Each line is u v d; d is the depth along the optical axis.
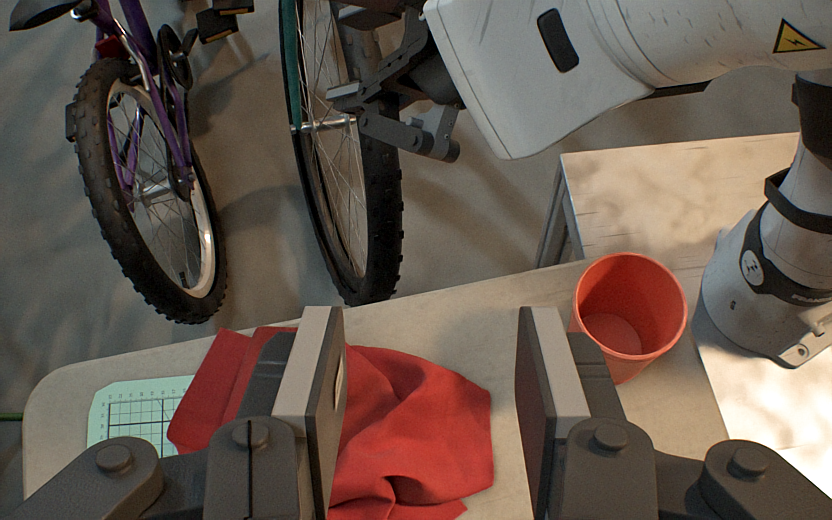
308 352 0.122
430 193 1.558
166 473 0.100
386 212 0.984
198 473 0.100
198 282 1.362
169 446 0.598
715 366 0.767
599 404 0.114
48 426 0.612
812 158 0.570
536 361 0.119
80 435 0.608
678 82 0.256
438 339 0.632
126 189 1.301
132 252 1.080
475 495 0.571
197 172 1.546
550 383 0.113
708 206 0.855
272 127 1.659
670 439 0.582
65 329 1.460
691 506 0.092
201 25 1.565
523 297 0.645
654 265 0.546
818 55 0.203
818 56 0.204
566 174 0.885
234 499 0.089
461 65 0.237
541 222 1.514
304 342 0.125
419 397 0.573
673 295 0.543
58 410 0.619
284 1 1.102
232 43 1.786
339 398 0.135
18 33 1.868
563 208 0.944
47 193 1.616
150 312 1.468
